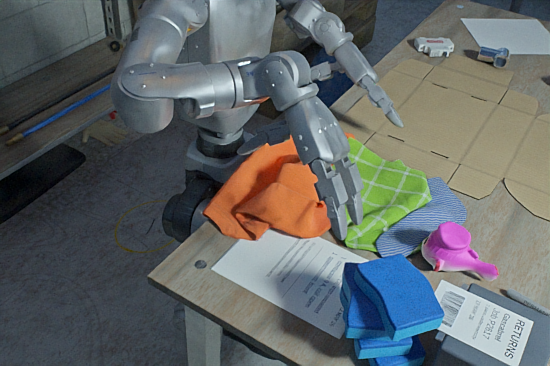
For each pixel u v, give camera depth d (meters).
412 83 1.266
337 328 0.763
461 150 1.081
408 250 0.858
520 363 0.648
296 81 0.698
